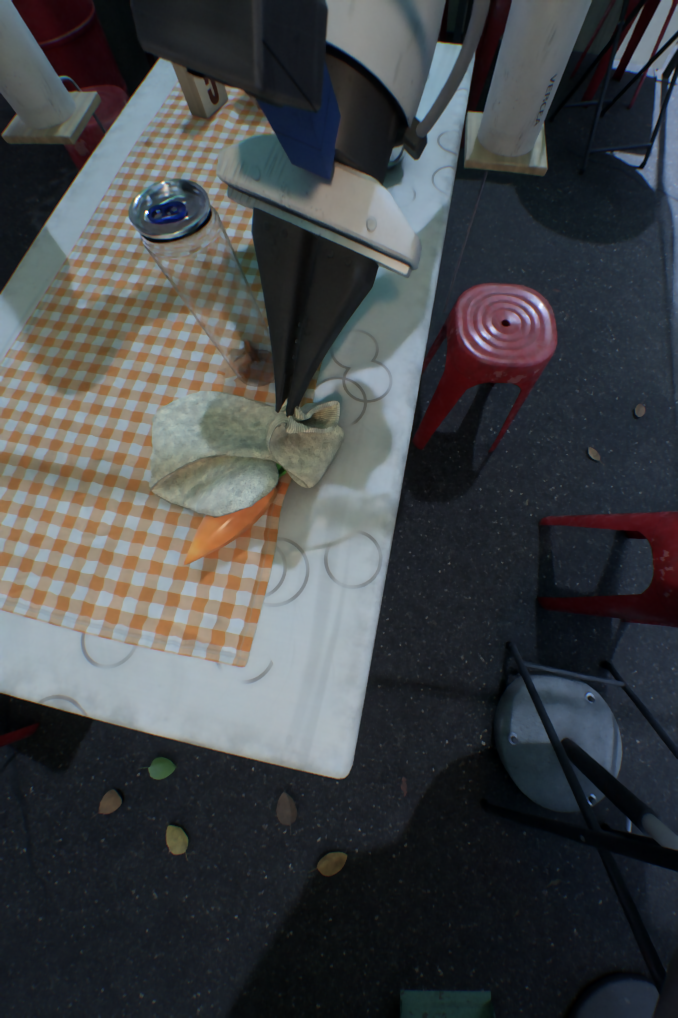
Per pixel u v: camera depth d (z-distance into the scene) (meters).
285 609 0.270
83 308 0.349
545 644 0.941
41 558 0.278
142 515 0.289
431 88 0.458
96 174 0.408
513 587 0.983
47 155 1.501
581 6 0.282
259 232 0.164
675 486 1.069
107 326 0.342
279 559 0.280
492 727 0.885
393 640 0.943
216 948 0.752
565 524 0.909
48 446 0.306
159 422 0.283
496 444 1.050
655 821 0.543
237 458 0.280
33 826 0.814
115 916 0.766
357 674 0.257
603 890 0.785
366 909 0.776
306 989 0.732
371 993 0.731
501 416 1.133
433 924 0.768
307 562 0.280
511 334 0.689
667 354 1.206
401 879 0.793
